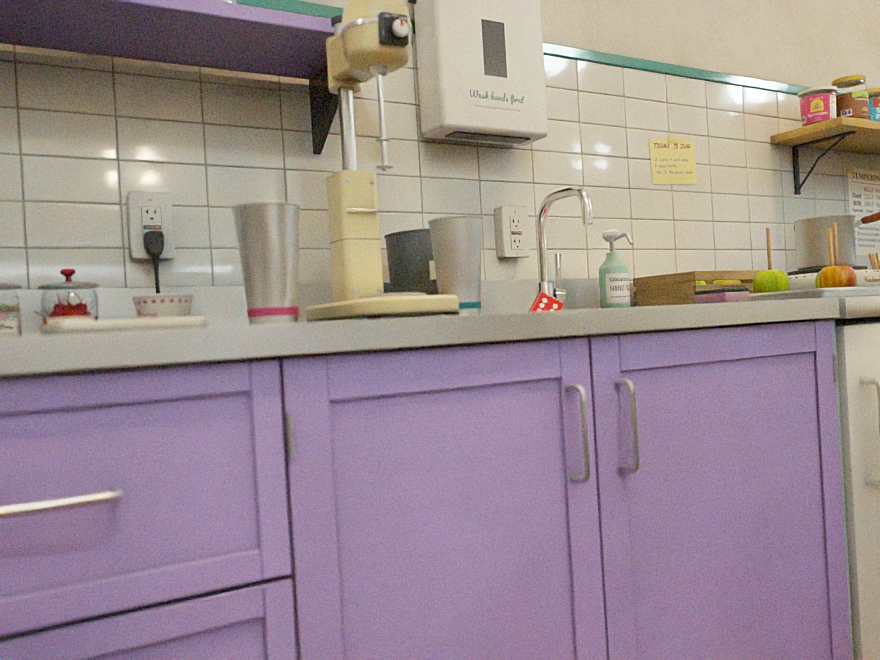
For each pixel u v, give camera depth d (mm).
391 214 1699
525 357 1101
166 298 1118
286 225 1103
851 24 2584
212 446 884
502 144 1852
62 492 806
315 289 1570
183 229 1476
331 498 949
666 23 2149
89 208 1394
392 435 999
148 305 1116
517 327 1081
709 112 2216
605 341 1177
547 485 1122
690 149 2169
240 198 1532
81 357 803
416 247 1499
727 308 1298
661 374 1241
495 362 1075
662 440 1239
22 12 1201
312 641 933
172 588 854
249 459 905
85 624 812
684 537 1258
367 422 982
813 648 1417
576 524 1140
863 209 2574
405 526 1005
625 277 1821
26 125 1347
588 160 1985
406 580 1004
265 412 911
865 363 1517
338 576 952
